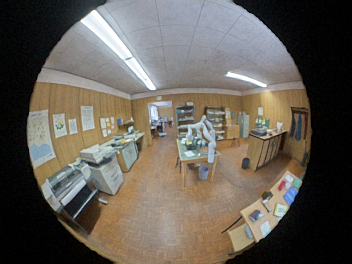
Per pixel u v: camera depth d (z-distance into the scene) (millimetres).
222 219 668
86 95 1387
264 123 2429
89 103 1536
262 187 817
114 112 2761
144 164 2714
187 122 4332
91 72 1142
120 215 848
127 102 3805
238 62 1229
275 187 287
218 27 456
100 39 458
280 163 973
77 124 1179
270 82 1404
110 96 2461
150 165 2645
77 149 1122
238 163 1978
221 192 1242
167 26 582
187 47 1096
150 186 1716
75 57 447
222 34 575
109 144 2254
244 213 298
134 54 1149
